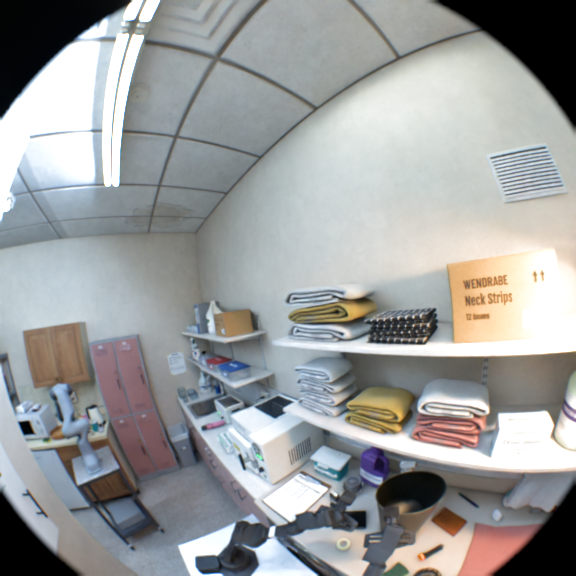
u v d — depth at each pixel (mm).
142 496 1294
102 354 1569
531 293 243
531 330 246
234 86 658
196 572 343
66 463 859
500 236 439
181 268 2522
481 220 484
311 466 1010
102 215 1448
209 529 1052
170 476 1728
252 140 1142
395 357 830
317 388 811
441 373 667
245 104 802
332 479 870
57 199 886
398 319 513
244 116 898
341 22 286
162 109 669
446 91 382
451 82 340
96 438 1165
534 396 340
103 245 1837
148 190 1391
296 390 1388
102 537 553
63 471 793
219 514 1253
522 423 235
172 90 569
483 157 401
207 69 511
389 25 246
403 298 780
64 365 1267
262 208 1433
